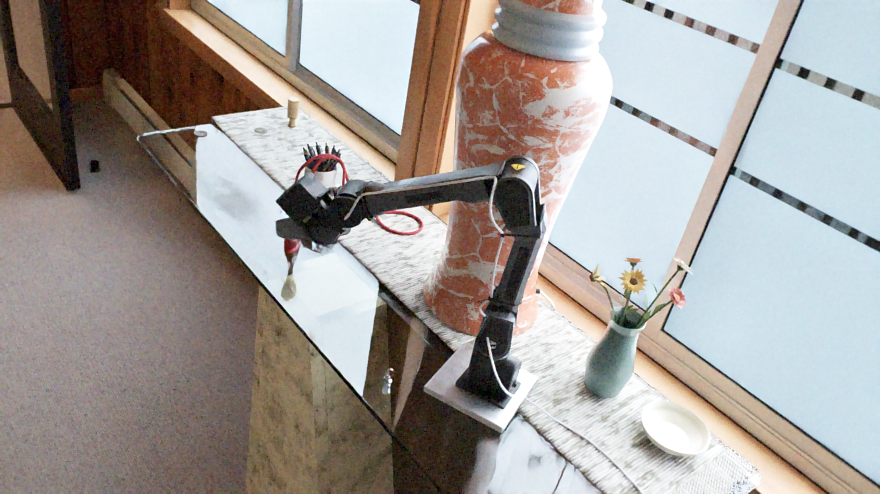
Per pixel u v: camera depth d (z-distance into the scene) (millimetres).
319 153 1776
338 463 1547
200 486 1943
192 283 2649
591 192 1645
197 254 2800
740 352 1403
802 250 1262
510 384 1266
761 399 1392
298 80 2467
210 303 2572
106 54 3707
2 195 2917
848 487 1288
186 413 2142
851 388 1252
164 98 3250
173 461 1995
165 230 2898
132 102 3551
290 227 1288
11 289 2465
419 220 1779
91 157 3277
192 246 2838
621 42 1490
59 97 2776
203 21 2900
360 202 1159
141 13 3221
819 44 1161
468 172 1119
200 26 2845
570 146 1234
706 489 1213
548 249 1788
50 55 2705
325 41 2363
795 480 1328
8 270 2544
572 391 1362
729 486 1227
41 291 2481
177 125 3200
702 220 1395
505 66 1176
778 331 1332
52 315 2393
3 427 1997
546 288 1716
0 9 3221
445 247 1463
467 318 1442
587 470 1206
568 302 1683
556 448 1237
